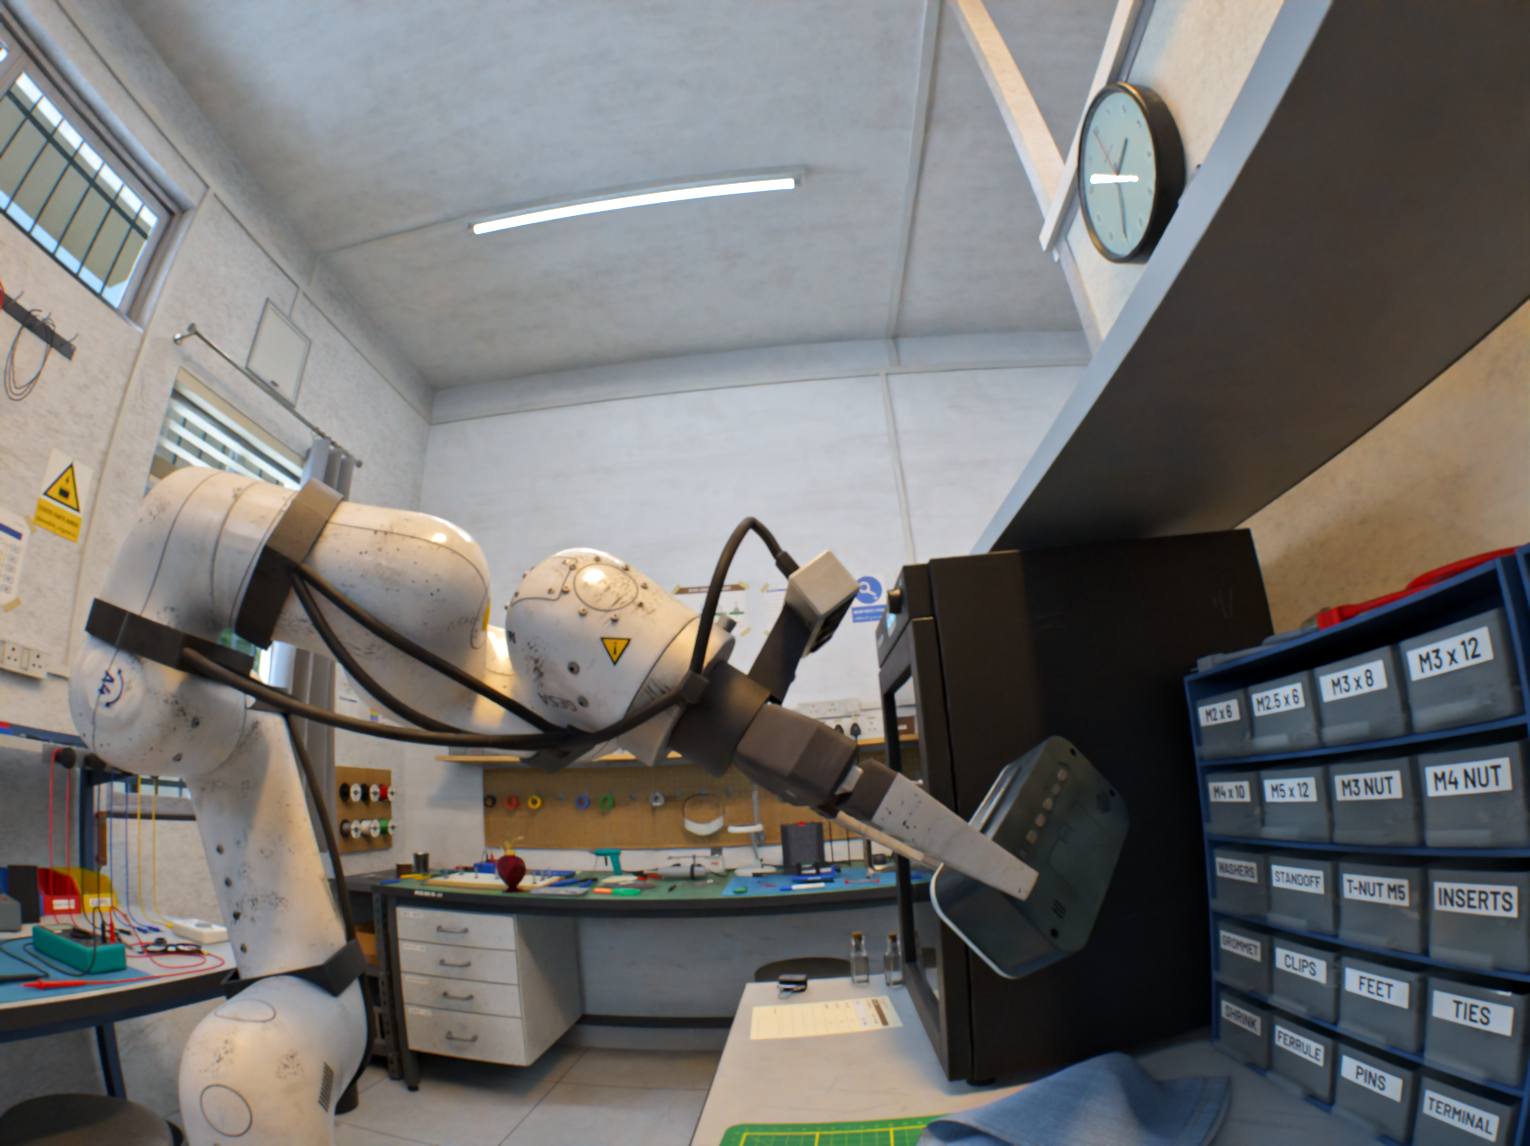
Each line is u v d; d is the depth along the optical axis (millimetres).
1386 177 190
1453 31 119
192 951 848
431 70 1674
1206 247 245
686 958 2453
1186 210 245
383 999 1900
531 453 3198
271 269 2035
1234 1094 306
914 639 524
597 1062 2170
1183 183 689
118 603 249
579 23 1619
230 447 1914
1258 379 348
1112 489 505
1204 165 224
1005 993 432
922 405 3144
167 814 1416
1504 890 166
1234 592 514
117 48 1127
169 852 1386
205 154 1610
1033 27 1670
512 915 1942
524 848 2625
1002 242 2631
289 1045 228
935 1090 425
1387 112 161
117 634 237
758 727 302
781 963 1984
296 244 2169
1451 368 358
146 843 1311
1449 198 191
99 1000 557
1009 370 3178
